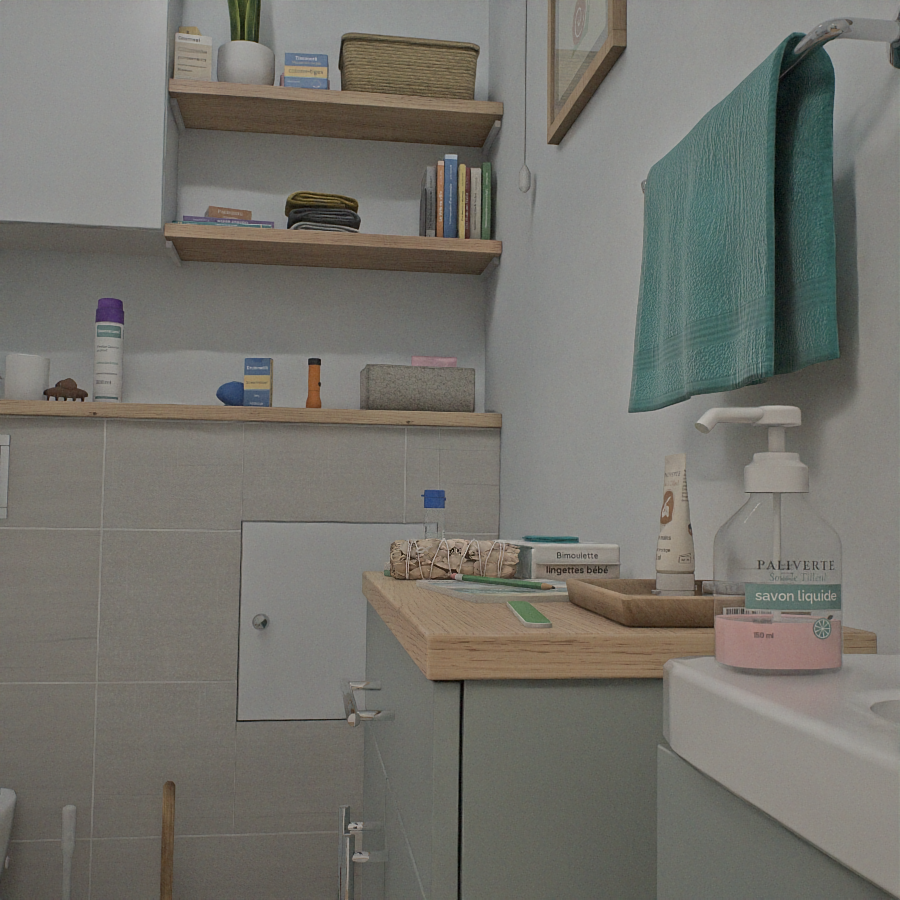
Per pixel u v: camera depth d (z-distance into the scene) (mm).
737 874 452
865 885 351
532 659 659
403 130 2258
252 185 2278
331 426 2074
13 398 2024
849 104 776
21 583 1972
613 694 674
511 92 2091
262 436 2053
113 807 1973
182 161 2259
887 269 720
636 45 1290
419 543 1184
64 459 1996
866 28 682
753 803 422
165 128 2060
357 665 2054
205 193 2262
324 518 2061
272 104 2124
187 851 1988
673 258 924
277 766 2021
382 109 2142
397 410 2109
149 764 1987
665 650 672
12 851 1942
